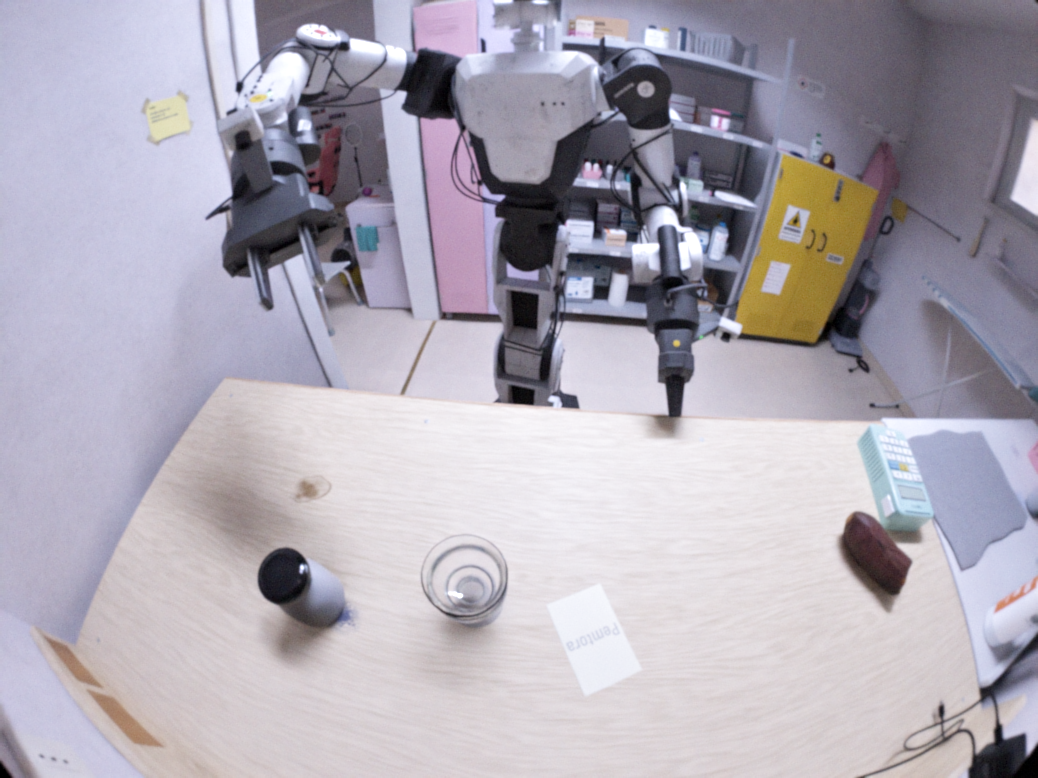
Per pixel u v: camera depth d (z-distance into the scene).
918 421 0.491
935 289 1.136
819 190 1.423
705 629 0.308
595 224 2.120
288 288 0.859
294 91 0.344
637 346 2.123
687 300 0.512
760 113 1.554
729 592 0.336
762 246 1.726
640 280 0.586
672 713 0.245
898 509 0.324
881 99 1.172
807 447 0.480
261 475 0.456
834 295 1.814
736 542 0.382
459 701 0.268
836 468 0.443
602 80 0.514
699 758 0.202
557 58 0.477
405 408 0.561
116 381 0.374
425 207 1.835
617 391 1.847
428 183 1.708
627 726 0.242
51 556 0.202
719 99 1.568
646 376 1.929
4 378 0.161
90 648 0.187
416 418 0.546
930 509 0.304
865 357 2.057
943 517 0.319
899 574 0.255
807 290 1.840
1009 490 0.289
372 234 2.016
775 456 0.474
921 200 1.301
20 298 0.180
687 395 1.817
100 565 0.294
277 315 0.826
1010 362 0.657
